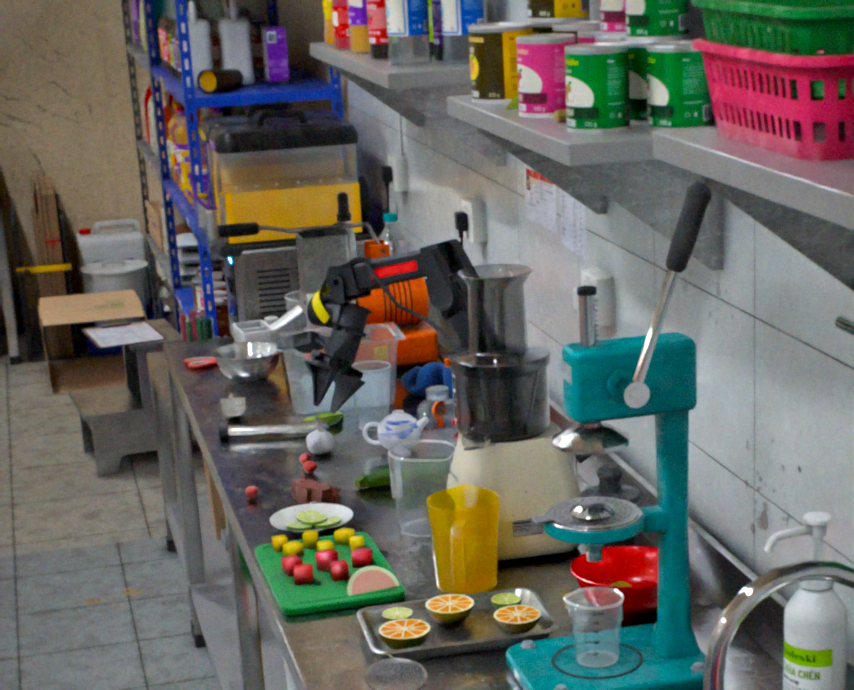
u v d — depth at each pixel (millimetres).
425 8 3481
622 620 2607
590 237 3123
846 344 2182
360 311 3342
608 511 2338
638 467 3022
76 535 5481
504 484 2807
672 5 2457
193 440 6408
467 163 3915
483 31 2811
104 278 7632
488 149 3588
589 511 2334
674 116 2408
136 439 6067
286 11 6150
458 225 3831
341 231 4000
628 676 2370
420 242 4486
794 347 2334
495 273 3796
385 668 2480
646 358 2221
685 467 2354
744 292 2475
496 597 2642
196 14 5365
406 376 3817
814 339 2270
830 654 2121
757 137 1810
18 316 8169
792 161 1715
